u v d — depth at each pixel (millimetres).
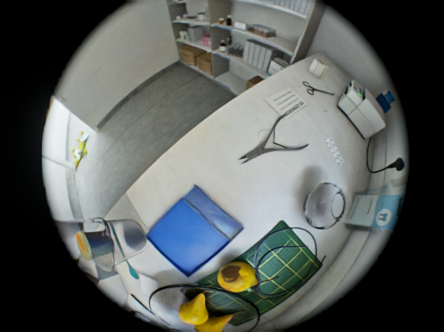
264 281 186
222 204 254
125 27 629
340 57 469
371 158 289
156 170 274
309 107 341
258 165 280
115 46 744
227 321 120
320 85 390
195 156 285
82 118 985
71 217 679
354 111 290
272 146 295
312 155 289
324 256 198
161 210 246
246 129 308
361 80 443
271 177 272
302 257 205
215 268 206
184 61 1634
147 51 1165
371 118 235
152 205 248
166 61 1541
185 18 956
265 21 643
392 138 203
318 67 363
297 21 473
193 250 213
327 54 540
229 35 1009
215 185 266
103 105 1207
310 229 230
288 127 313
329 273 162
